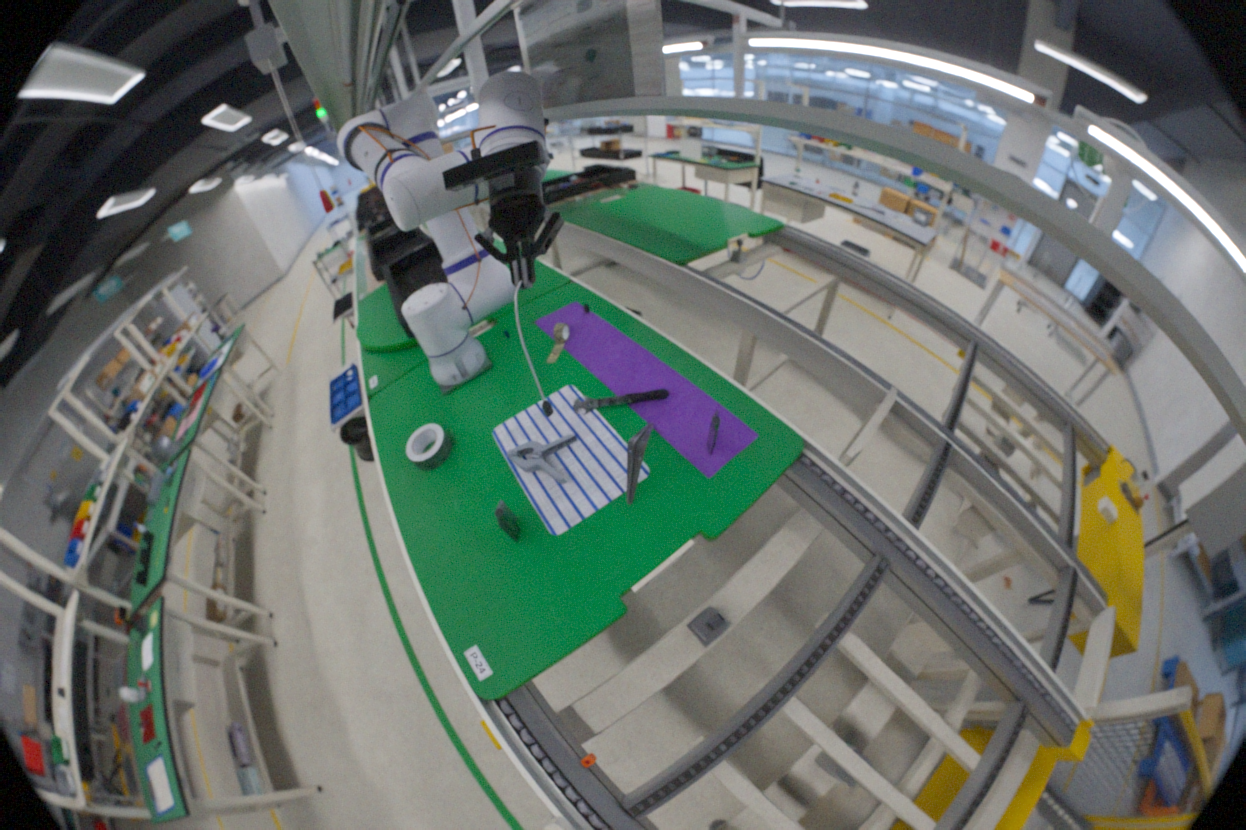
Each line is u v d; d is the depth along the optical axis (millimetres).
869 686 620
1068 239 86
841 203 2093
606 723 573
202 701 734
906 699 465
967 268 3021
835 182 5380
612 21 239
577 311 1210
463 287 889
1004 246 3050
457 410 972
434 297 834
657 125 8905
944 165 136
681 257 1420
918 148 144
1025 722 301
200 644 986
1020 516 583
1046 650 347
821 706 955
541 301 1283
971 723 602
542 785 416
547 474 814
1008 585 1009
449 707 1055
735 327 2327
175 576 671
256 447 2118
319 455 1970
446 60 523
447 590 652
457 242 821
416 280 1532
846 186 5233
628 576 657
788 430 830
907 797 333
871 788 357
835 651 1085
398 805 720
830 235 3402
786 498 1543
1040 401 861
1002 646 416
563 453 846
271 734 781
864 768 393
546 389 985
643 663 654
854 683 981
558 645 579
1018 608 918
